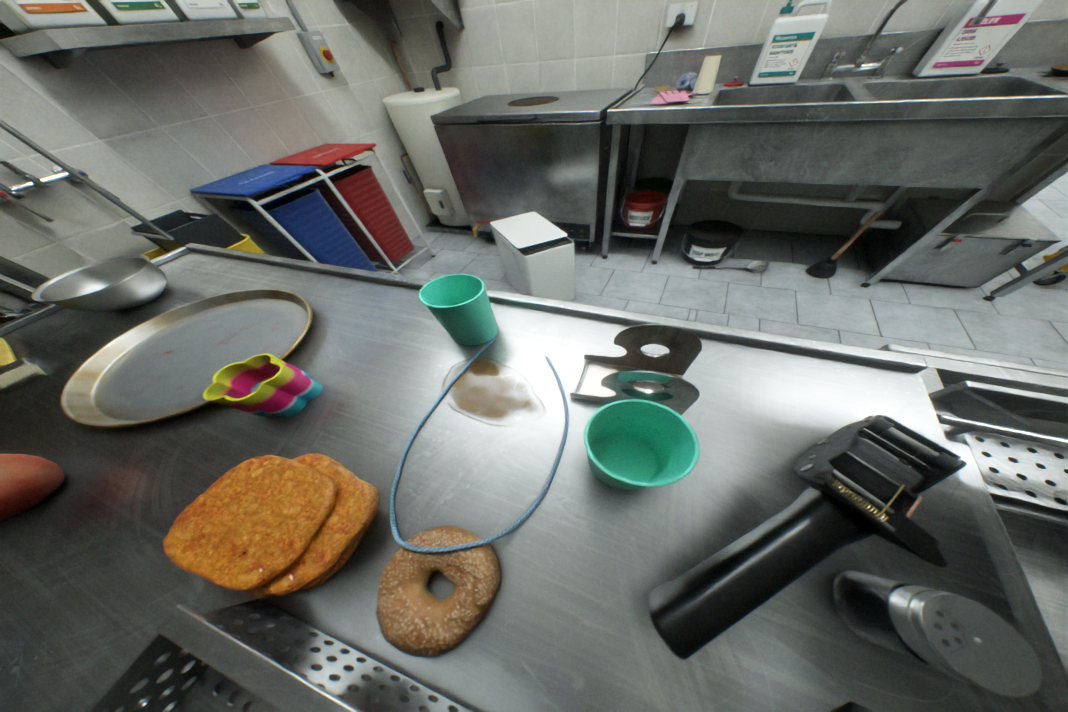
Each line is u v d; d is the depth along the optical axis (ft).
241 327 1.568
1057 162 4.586
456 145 5.364
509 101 5.324
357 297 1.676
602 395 1.108
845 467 0.785
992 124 3.234
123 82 3.510
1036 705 0.571
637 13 4.609
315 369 1.328
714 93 4.482
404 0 5.336
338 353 1.384
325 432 1.106
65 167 2.650
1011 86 3.732
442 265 6.995
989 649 0.486
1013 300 4.806
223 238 3.755
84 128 3.389
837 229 6.358
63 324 1.742
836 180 4.083
